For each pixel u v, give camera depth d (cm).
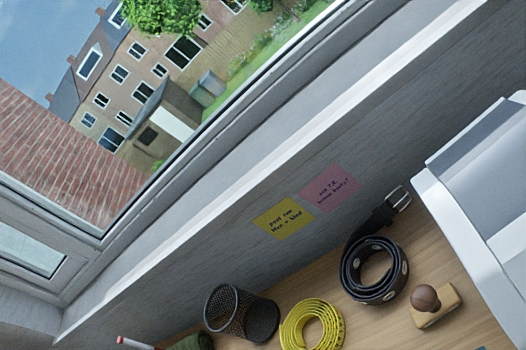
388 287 35.6
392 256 37.2
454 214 23.8
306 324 44.5
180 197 56.5
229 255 54.5
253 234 51.4
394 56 33.7
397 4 38.4
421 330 31.9
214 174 51.1
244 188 42.2
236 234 50.9
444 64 34.5
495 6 27.1
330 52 42.8
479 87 37.1
